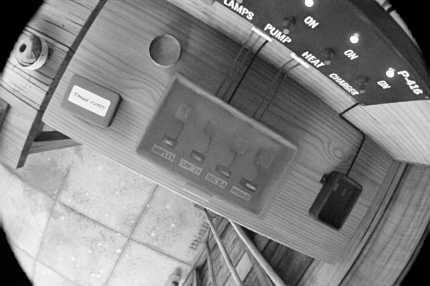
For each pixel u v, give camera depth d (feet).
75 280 4.513
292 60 1.167
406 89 0.690
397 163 1.729
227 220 4.722
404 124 1.090
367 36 0.594
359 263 1.616
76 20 1.524
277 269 2.533
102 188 4.394
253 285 2.753
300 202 1.544
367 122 1.362
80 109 1.186
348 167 1.574
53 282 4.433
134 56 1.269
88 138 1.282
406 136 1.190
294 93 1.444
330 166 1.548
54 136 2.223
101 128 1.288
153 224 4.640
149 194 4.555
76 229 4.399
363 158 1.588
